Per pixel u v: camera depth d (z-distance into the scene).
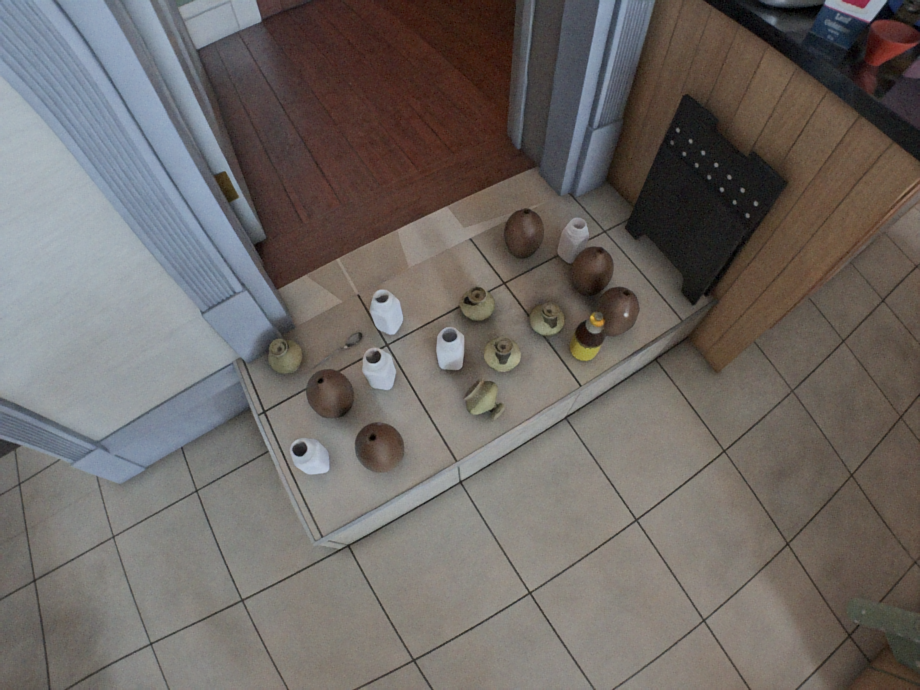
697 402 1.331
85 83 0.463
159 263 0.791
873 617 0.897
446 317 1.200
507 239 1.208
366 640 1.078
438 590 1.134
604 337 1.068
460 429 1.080
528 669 1.045
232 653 1.048
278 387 1.126
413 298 1.224
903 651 0.918
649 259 1.270
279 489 1.241
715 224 0.996
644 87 1.061
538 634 1.083
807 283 0.918
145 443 1.165
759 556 1.137
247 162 1.456
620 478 1.246
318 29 1.815
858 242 0.880
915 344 1.398
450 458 1.053
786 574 1.109
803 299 1.144
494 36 1.745
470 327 1.187
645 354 1.229
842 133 0.679
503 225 1.319
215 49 1.807
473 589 1.134
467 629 1.092
